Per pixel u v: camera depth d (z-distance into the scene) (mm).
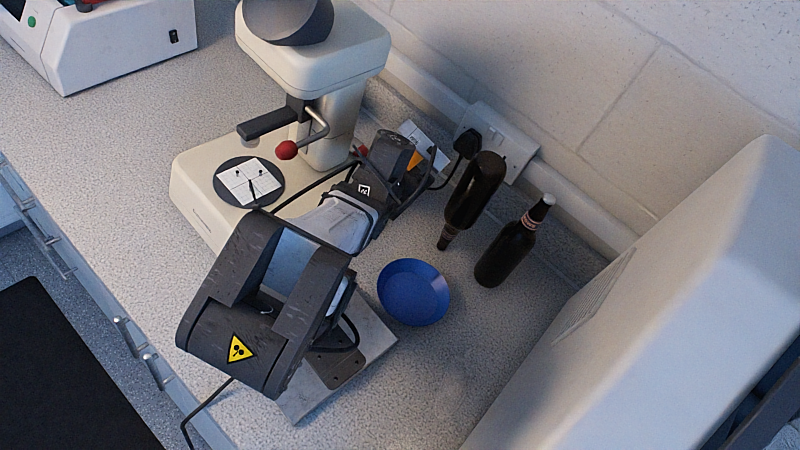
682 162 691
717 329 358
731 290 360
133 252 728
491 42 800
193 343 350
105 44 863
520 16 744
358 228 505
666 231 580
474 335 799
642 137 712
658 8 613
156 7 897
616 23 656
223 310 354
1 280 1489
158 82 960
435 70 909
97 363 1420
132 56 925
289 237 387
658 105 674
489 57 818
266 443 619
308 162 807
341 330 714
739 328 355
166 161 847
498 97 846
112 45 875
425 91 919
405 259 827
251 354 345
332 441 641
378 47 614
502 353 792
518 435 450
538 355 691
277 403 641
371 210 544
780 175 460
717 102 622
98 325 1489
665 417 354
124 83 934
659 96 667
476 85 865
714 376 352
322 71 562
